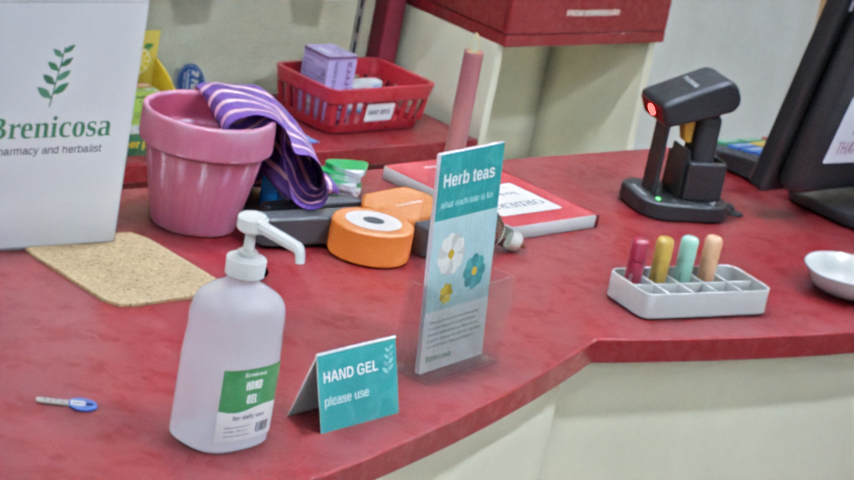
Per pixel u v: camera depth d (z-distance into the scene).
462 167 2.096
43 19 2.167
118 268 2.243
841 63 2.696
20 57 2.168
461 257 2.130
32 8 2.155
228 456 1.887
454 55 4.334
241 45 4.225
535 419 2.313
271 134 2.364
